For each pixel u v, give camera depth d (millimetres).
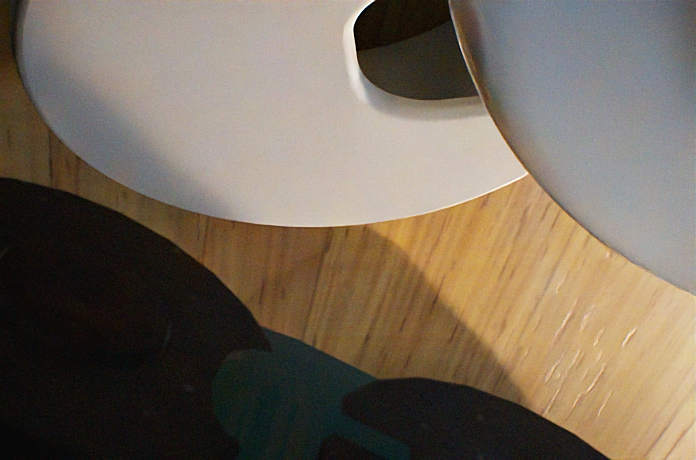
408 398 58
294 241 262
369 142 198
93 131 193
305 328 289
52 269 54
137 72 183
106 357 52
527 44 78
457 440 57
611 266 276
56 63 181
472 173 205
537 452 59
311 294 278
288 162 200
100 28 176
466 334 295
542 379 313
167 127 192
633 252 97
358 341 294
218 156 198
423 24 215
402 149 199
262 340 58
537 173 90
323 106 190
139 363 53
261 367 55
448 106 194
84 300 54
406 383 59
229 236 260
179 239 259
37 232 57
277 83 186
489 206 256
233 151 198
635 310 290
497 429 59
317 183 205
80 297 54
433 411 58
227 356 56
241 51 180
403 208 212
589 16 75
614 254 272
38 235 57
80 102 187
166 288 58
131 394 51
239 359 56
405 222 259
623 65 78
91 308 54
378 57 217
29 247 55
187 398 52
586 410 327
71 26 175
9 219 57
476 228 262
